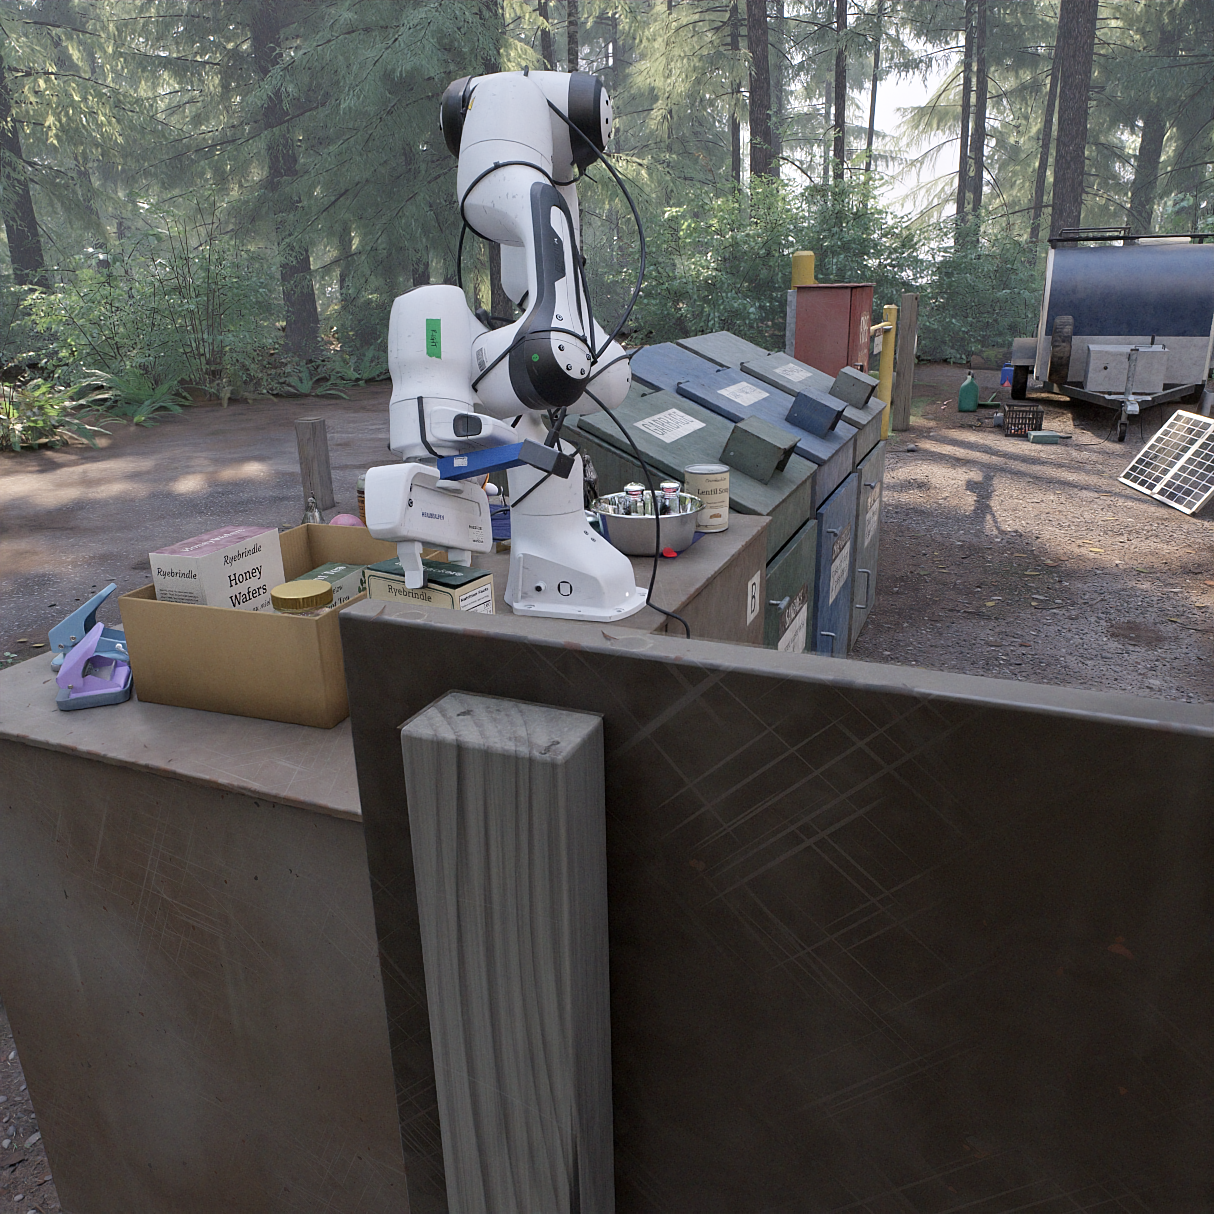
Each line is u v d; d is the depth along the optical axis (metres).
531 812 0.252
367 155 12.631
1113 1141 0.247
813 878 0.257
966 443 8.274
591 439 2.169
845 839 0.250
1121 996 0.234
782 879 0.261
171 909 1.065
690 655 0.254
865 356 4.797
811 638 2.858
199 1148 1.198
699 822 0.266
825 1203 0.291
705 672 0.251
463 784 0.258
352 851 0.923
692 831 0.268
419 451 0.984
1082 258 9.036
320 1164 1.106
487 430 0.959
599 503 1.753
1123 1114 0.244
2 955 1.238
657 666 0.256
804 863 0.257
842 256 13.382
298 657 1.034
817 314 4.445
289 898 0.981
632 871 0.280
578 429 2.187
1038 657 3.688
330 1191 1.116
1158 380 8.332
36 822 1.115
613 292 24.159
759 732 0.250
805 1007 0.271
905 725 0.234
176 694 1.110
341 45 12.647
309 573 1.342
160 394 11.448
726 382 3.052
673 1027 0.293
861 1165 0.281
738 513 2.105
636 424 2.301
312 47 12.512
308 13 15.233
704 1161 0.305
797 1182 0.293
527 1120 0.290
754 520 1.909
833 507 2.867
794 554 2.406
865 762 0.241
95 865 1.096
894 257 14.437
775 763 0.251
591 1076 0.289
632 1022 0.298
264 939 1.018
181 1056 1.149
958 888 0.242
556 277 1.023
